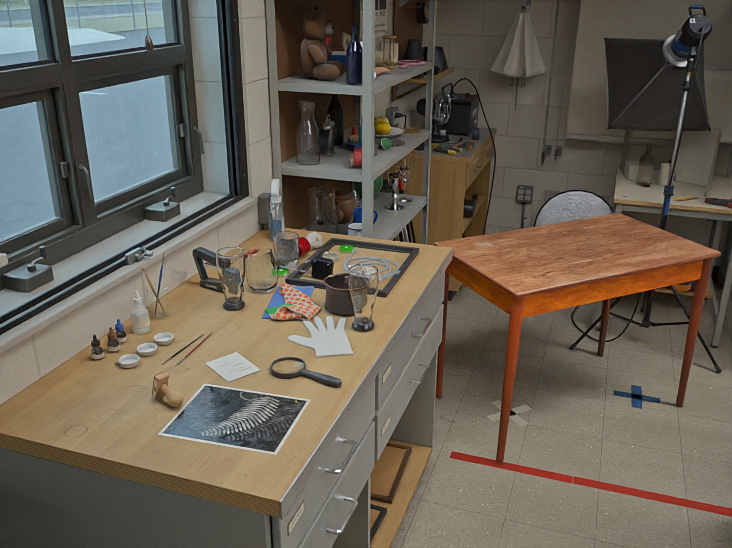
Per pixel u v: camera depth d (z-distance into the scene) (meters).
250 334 1.850
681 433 3.004
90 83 1.995
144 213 2.257
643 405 3.199
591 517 2.532
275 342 1.810
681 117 3.287
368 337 1.839
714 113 3.799
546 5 4.269
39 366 1.638
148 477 1.351
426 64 3.050
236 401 1.557
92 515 1.445
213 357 1.737
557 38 4.315
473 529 2.473
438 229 4.070
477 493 2.645
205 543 1.366
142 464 1.355
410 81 3.818
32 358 1.614
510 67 4.187
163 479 1.339
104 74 2.006
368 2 2.301
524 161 4.644
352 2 3.152
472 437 2.968
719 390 3.320
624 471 2.769
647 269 2.737
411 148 2.989
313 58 2.497
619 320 3.993
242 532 1.322
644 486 2.688
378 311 1.982
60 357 1.700
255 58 2.411
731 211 3.424
